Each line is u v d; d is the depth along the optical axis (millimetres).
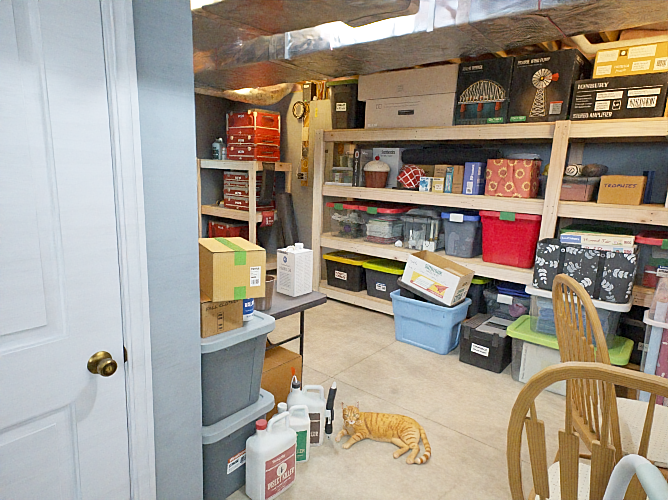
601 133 2923
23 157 1066
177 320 1465
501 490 2002
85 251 1204
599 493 1045
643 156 3299
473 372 3145
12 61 1024
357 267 4422
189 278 1476
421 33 2363
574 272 2776
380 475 2060
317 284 4708
